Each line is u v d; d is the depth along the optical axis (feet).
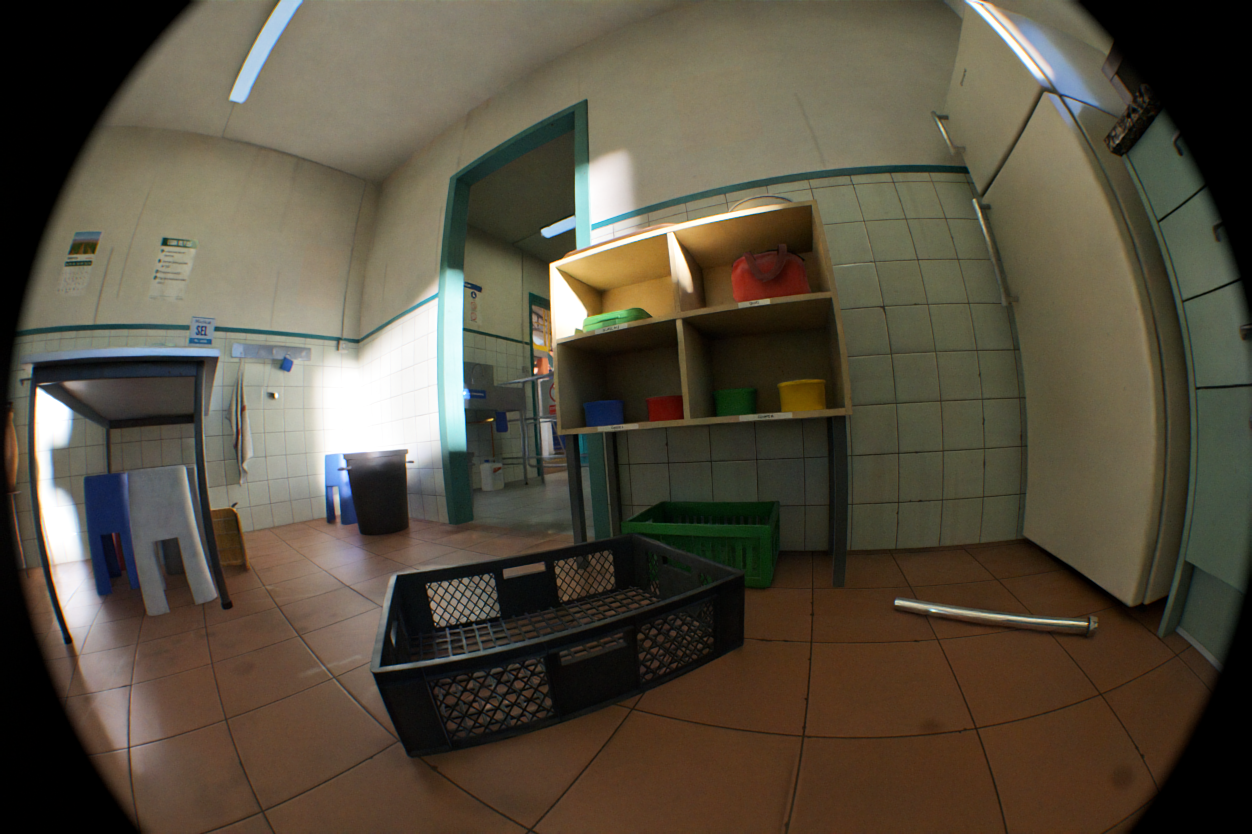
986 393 2.647
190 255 3.137
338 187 6.142
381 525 5.154
